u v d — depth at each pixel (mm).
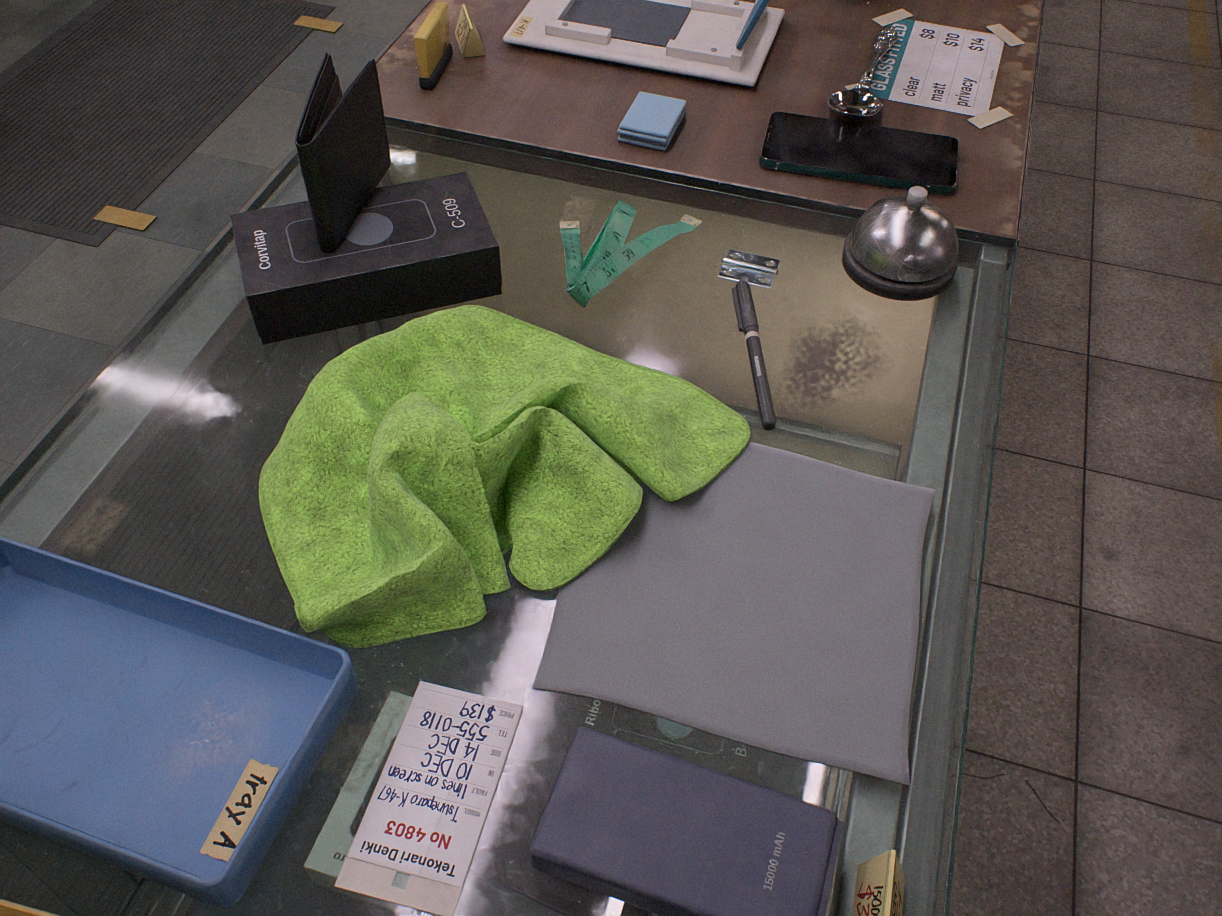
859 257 783
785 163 877
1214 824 1478
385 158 790
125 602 595
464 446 582
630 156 895
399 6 2930
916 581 620
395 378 680
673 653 587
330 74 746
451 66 983
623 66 988
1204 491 1861
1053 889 1416
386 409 668
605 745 528
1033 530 1800
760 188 869
